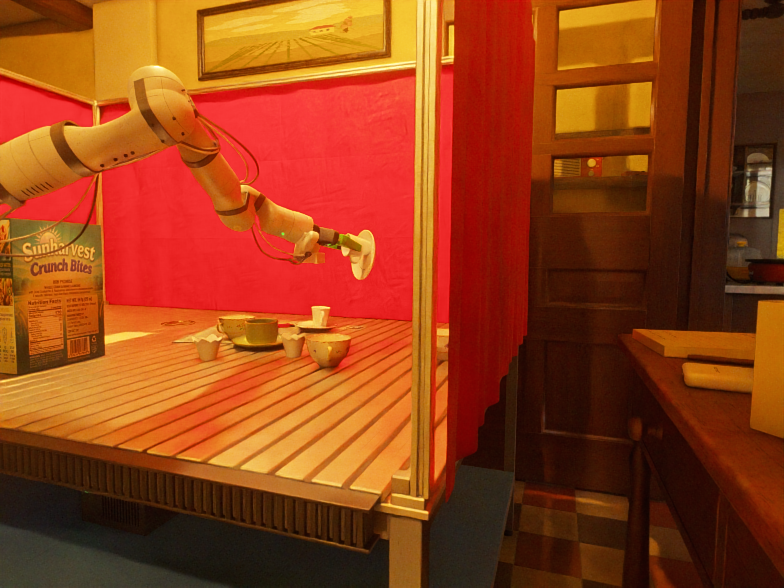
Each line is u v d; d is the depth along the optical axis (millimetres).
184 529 1292
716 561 406
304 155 1891
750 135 3241
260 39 2746
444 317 1753
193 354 1146
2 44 3396
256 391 840
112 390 836
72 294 1032
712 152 1843
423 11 441
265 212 1116
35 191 781
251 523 503
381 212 1814
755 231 3267
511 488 1571
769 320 386
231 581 1088
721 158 1835
